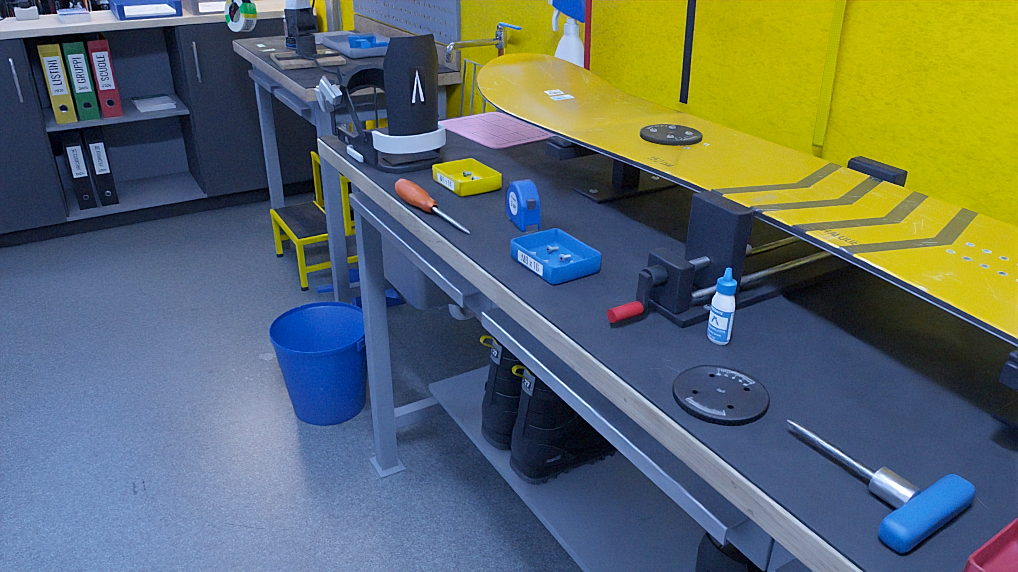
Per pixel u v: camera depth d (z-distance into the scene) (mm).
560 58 1586
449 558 1718
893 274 785
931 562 596
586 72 1568
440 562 1707
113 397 2236
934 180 1131
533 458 1618
